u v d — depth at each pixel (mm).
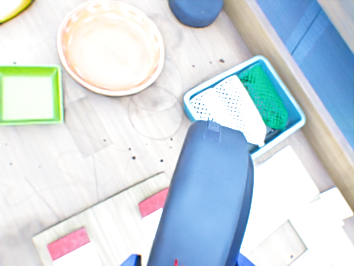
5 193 439
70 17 515
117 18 561
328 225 559
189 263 140
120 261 446
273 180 561
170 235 139
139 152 512
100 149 495
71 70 489
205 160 149
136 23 565
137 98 539
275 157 576
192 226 139
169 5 602
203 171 146
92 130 500
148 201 468
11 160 454
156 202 476
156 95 551
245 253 507
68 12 547
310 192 581
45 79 496
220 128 170
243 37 639
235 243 148
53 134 481
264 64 595
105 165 491
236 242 148
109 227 455
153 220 475
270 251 529
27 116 472
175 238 139
